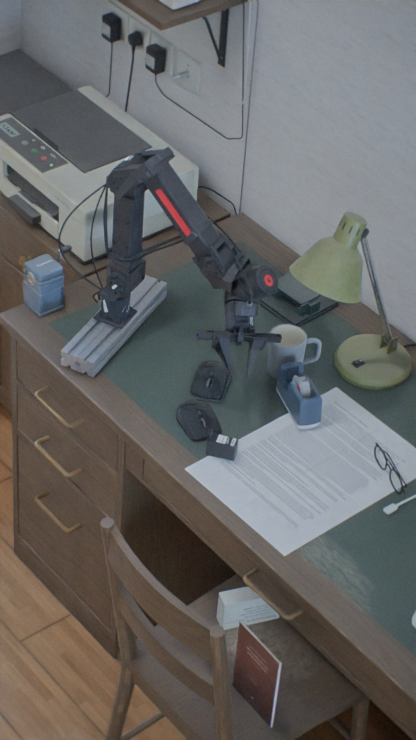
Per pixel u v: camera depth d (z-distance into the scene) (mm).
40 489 3992
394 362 3684
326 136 3795
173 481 3422
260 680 3290
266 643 3487
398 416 3591
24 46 4695
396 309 3828
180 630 3045
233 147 4092
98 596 3959
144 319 3771
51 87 4444
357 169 3752
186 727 3328
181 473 3423
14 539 4222
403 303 3800
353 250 3376
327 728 3903
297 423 3522
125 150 4070
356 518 3355
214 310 3825
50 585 4152
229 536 3326
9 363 4466
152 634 3192
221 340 3428
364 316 3841
